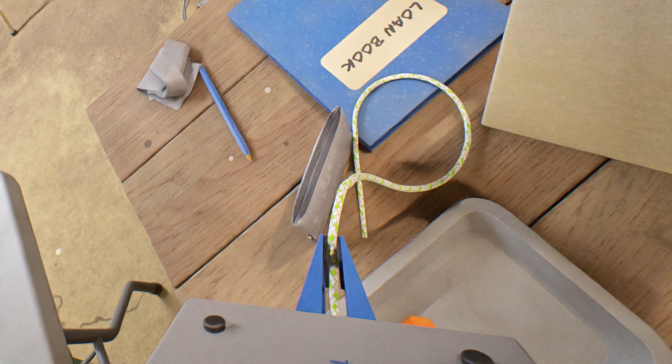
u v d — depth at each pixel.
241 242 0.422
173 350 0.103
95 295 1.267
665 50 0.215
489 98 0.333
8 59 2.081
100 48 1.811
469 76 0.402
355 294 0.157
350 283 0.166
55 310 0.535
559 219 0.324
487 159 0.364
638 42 0.219
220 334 0.109
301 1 0.514
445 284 0.332
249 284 0.400
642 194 0.310
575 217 0.320
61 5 2.105
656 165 0.308
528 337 0.298
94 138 1.576
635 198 0.311
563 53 0.251
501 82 0.306
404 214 0.371
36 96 1.846
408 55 0.423
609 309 0.273
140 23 1.775
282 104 0.476
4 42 2.172
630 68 0.237
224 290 0.407
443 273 0.336
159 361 0.099
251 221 0.428
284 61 0.484
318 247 0.208
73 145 1.606
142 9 1.813
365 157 0.409
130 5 1.863
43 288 0.543
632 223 0.305
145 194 0.498
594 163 0.331
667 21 0.200
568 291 0.293
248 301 0.393
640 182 0.314
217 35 0.568
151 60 0.601
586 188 0.326
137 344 1.143
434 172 0.377
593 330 0.286
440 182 0.348
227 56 0.544
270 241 0.410
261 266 0.403
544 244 0.303
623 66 0.238
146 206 0.490
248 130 0.479
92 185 1.473
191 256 0.437
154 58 0.600
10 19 2.256
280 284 0.388
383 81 0.418
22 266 0.551
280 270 0.394
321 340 0.104
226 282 0.410
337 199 0.231
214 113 0.510
